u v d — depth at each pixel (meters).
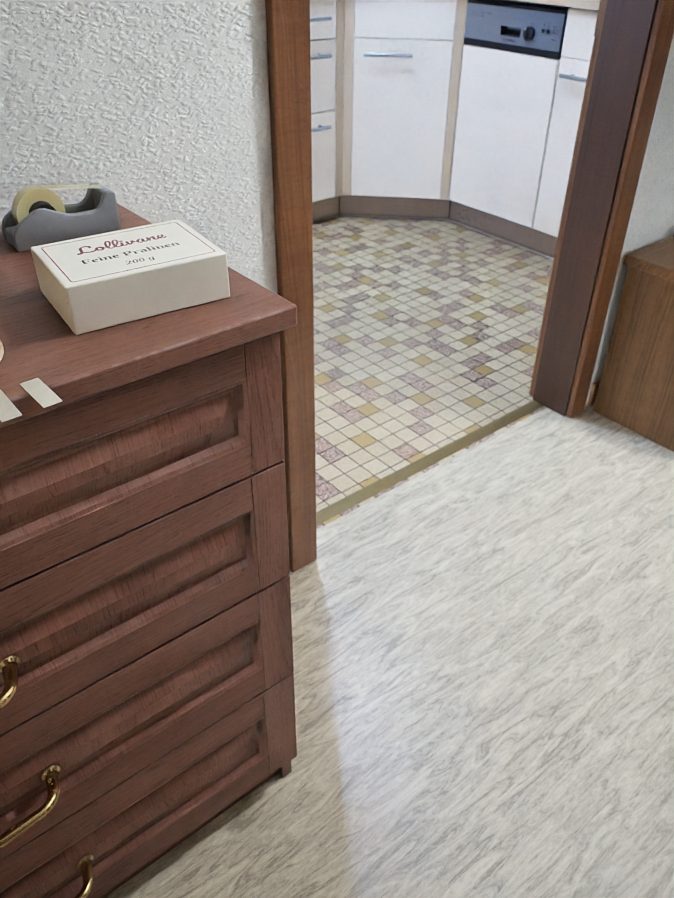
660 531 1.680
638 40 1.534
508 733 1.265
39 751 0.796
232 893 1.056
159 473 0.721
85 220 0.837
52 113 0.873
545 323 2.003
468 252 3.026
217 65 0.973
